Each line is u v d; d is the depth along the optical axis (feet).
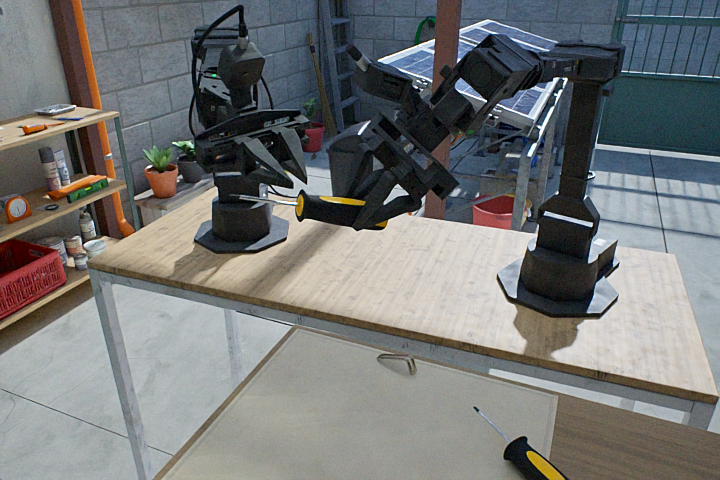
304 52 15.474
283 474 2.147
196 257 3.788
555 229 3.253
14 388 6.666
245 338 7.587
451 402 2.509
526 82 2.138
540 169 11.756
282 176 2.087
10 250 8.181
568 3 14.578
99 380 6.801
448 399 2.527
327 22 15.694
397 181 1.838
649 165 14.410
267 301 3.306
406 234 4.129
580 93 2.852
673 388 2.628
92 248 8.588
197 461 2.203
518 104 7.276
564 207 3.163
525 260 3.381
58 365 7.056
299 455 2.232
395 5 16.339
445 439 2.311
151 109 10.488
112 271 3.681
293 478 2.129
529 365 2.859
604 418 2.426
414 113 1.836
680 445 2.290
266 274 3.580
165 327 7.813
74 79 8.510
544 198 12.294
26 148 8.273
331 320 3.193
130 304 8.346
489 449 2.264
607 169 14.107
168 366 7.046
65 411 6.323
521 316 3.155
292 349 2.855
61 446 5.859
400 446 2.276
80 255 8.480
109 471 5.569
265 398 2.528
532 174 11.465
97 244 8.723
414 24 16.344
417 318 3.133
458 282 3.497
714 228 10.890
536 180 11.238
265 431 2.348
